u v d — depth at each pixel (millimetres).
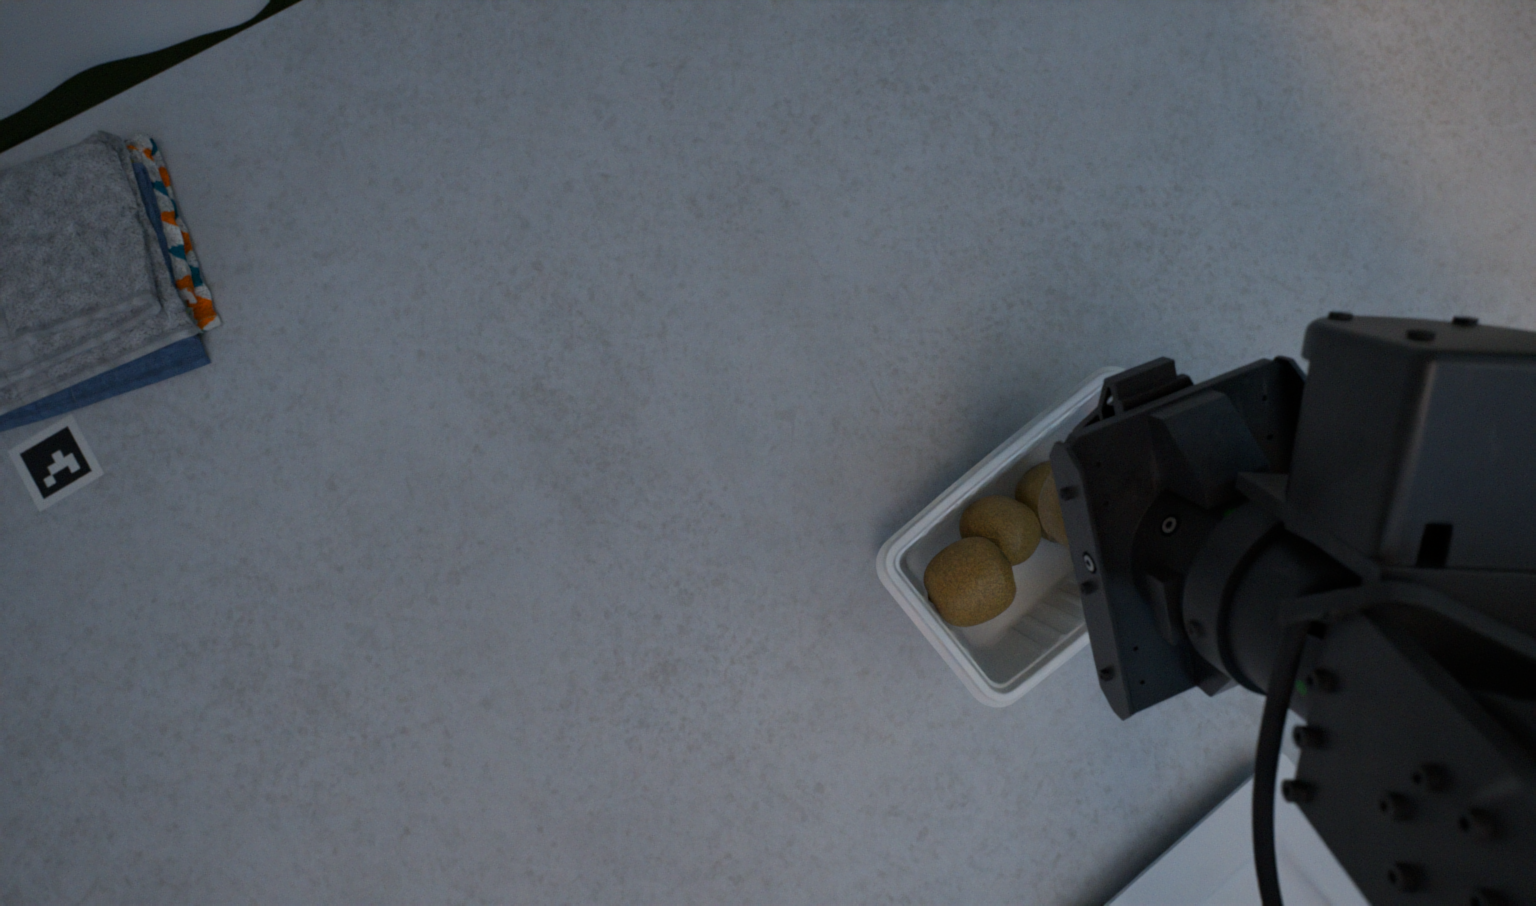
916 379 600
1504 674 206
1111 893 564
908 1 630
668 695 578
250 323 605
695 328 604
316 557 587
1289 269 609
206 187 615
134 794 571
